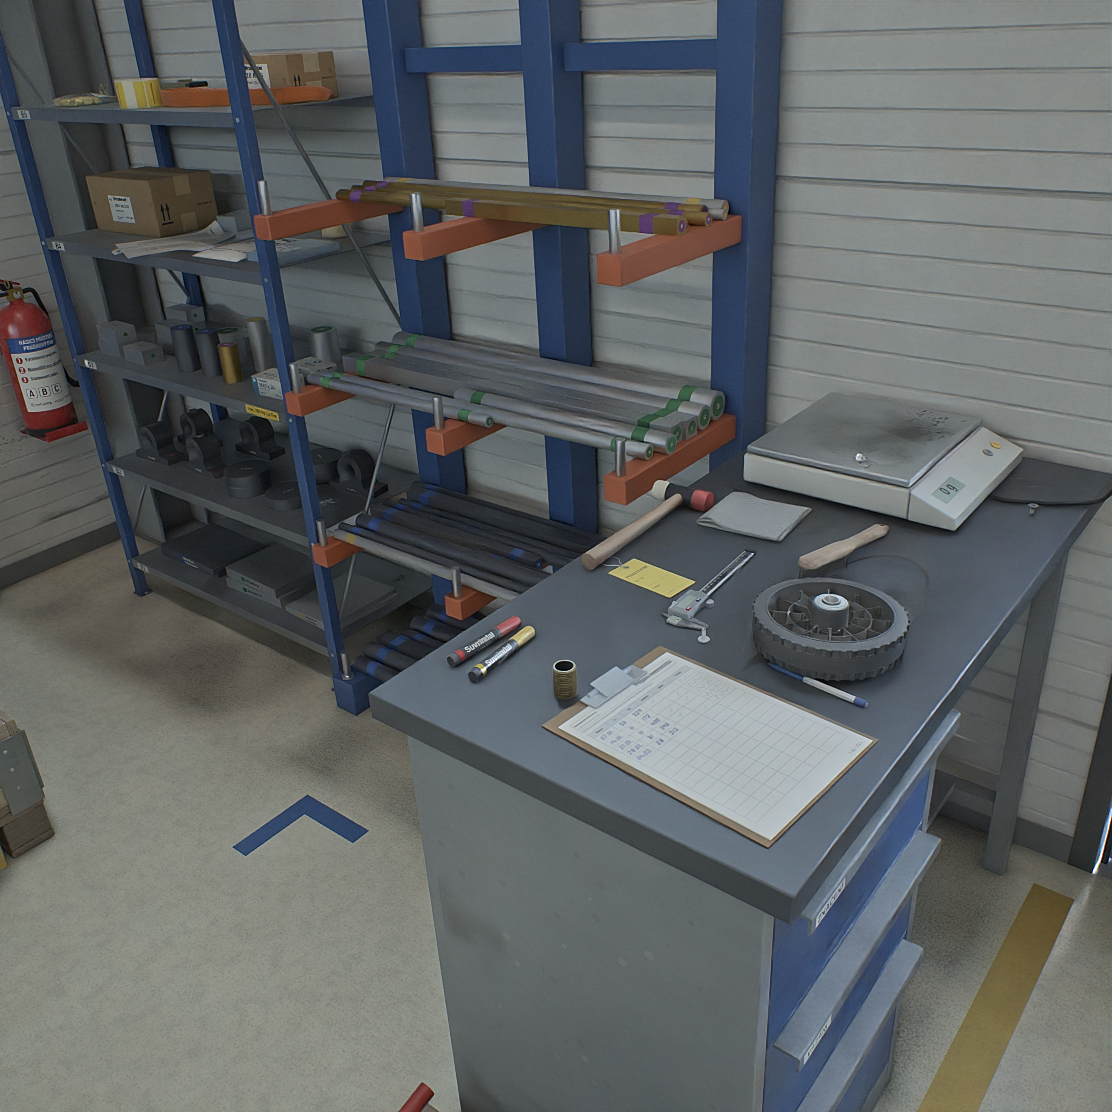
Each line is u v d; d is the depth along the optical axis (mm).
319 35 2636
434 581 3040
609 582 1569
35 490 3595
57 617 3386
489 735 1252
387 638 2888
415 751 1364
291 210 2299
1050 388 1875
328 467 3008
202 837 2434
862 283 2014
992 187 1807
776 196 2053
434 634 2908
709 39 1935
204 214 2957
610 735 1233
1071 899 2143
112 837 2449
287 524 2796
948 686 1294
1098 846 2167
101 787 2613
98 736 2803
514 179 2434
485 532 2582
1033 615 1935
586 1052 1395
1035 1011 1915
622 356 2441
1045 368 1867
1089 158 1697
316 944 2135
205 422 3309
